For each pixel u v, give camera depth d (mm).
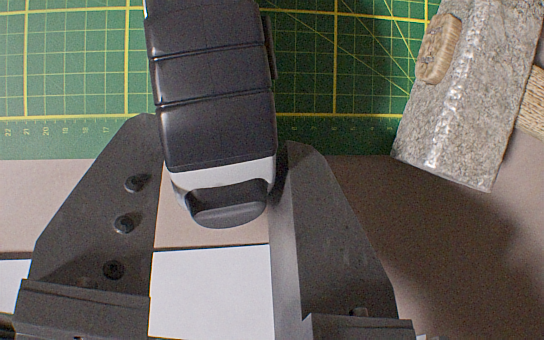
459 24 208
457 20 208
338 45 230
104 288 118
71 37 201
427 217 257
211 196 155
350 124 237
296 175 169
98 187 137
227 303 238
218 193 155
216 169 148
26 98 200
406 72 240
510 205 269
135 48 209
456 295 270
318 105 232
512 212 271
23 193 208
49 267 115
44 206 212
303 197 164
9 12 192
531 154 268
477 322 277
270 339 246
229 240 234
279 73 225
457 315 273
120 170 144
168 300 231
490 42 200
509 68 205
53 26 199
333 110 234
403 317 264
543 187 274
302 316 134
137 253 128
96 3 202
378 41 234
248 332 243
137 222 134
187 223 229
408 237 256
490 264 272
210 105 137
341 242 157
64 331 100
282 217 167
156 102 135
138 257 127
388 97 239
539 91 224
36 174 209
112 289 118
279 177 179
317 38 227
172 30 135
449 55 207
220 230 233
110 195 137
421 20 237
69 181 213
